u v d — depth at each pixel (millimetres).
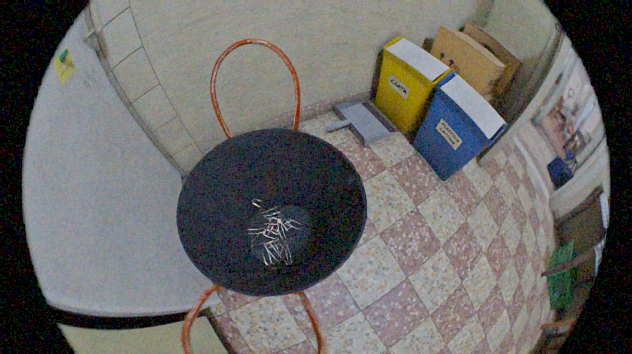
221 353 340
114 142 266
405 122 827
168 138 554
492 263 598
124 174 292
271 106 731
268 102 705
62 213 75
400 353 463
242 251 561
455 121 563
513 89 788
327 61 661
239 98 617
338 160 441
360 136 827
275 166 551
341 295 577
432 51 706
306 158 501
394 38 665
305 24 477
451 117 572
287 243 646
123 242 219
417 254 638
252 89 615
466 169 820
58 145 71
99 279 115
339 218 502
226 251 468
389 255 639
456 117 550
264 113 743
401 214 708
